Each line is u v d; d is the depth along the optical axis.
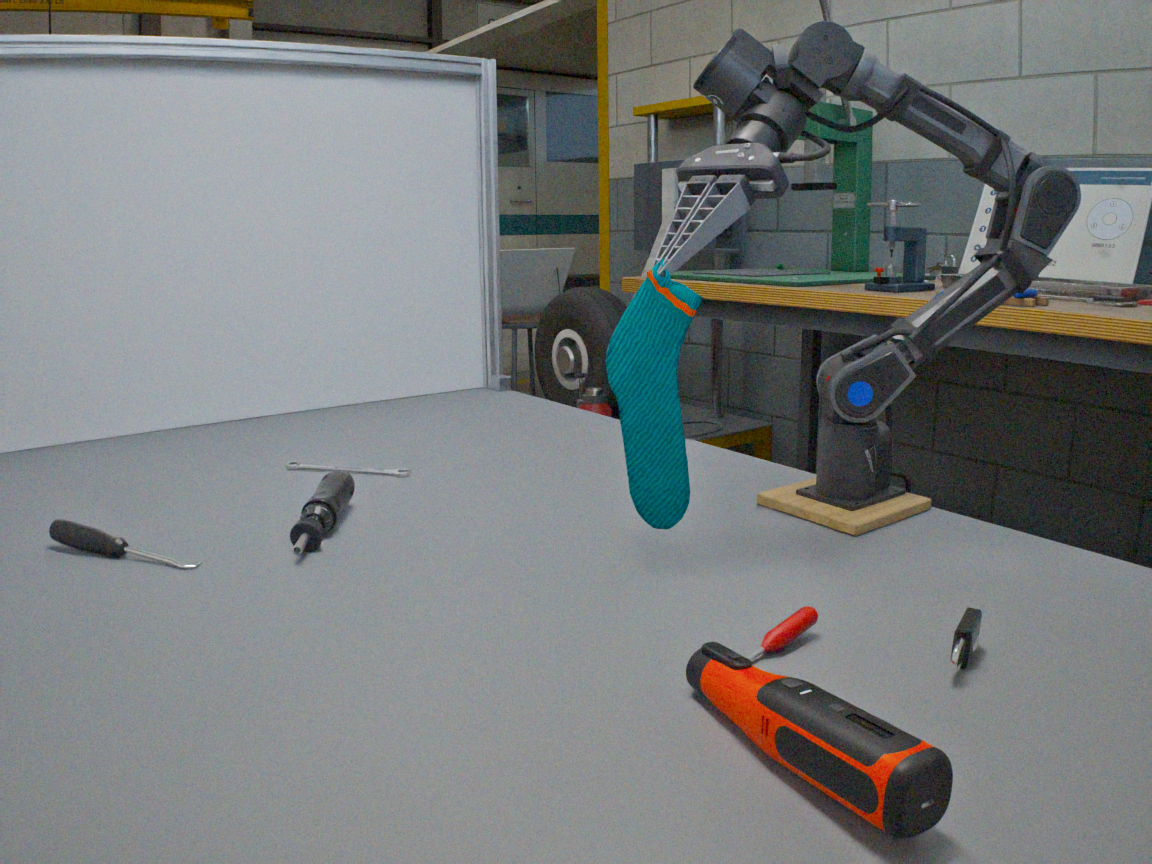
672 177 2.778
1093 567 0.742
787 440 2.818
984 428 2.238
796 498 0.930
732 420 2.829
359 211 1.484
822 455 0.915
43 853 0.390
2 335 1.188
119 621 0.664
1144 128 1.768
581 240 5.344
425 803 0.450
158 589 0.730
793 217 2.660
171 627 0.657
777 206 2.705
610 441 1.249
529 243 5.120
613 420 1.386
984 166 0.820
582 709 0.546
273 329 1.435
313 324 1.474
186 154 1.299
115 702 0.542
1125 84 1.782
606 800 0.453
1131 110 1.784
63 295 1.231
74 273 1.235
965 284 0.832
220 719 0.528
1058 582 0.714
